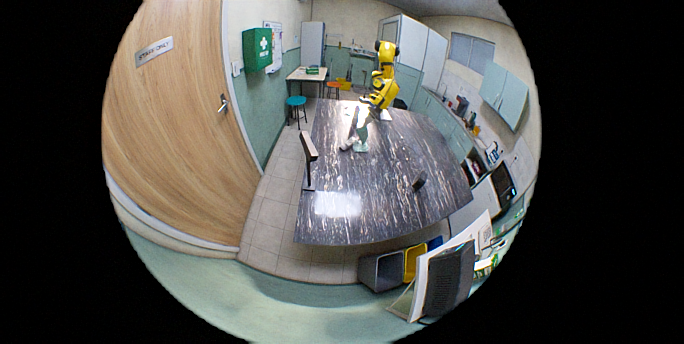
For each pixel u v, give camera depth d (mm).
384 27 2043
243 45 720
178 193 294
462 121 1067
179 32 160
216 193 633
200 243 296
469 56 747
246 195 1058
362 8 2096
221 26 417
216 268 228
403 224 454
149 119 147
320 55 2356
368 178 696
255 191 1260
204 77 472
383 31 2151
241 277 289
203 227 400
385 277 426
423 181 549
